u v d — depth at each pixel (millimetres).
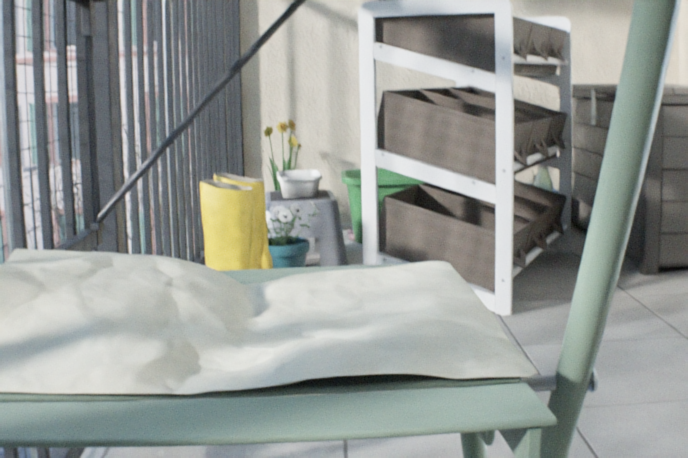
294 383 399
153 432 342
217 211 2019
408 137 2290
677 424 1481
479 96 2741
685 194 2585
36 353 416
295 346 426
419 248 2324
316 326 473
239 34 3490
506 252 2205
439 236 2296
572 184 3444
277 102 3576
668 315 2176
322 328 469
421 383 398
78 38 1245
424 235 2313
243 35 3531
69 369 396
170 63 2054
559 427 440
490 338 446
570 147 2928
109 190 1443
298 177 2792
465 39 2188
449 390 385
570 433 444
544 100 3595
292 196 2814
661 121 2541
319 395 383
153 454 1423
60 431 341
